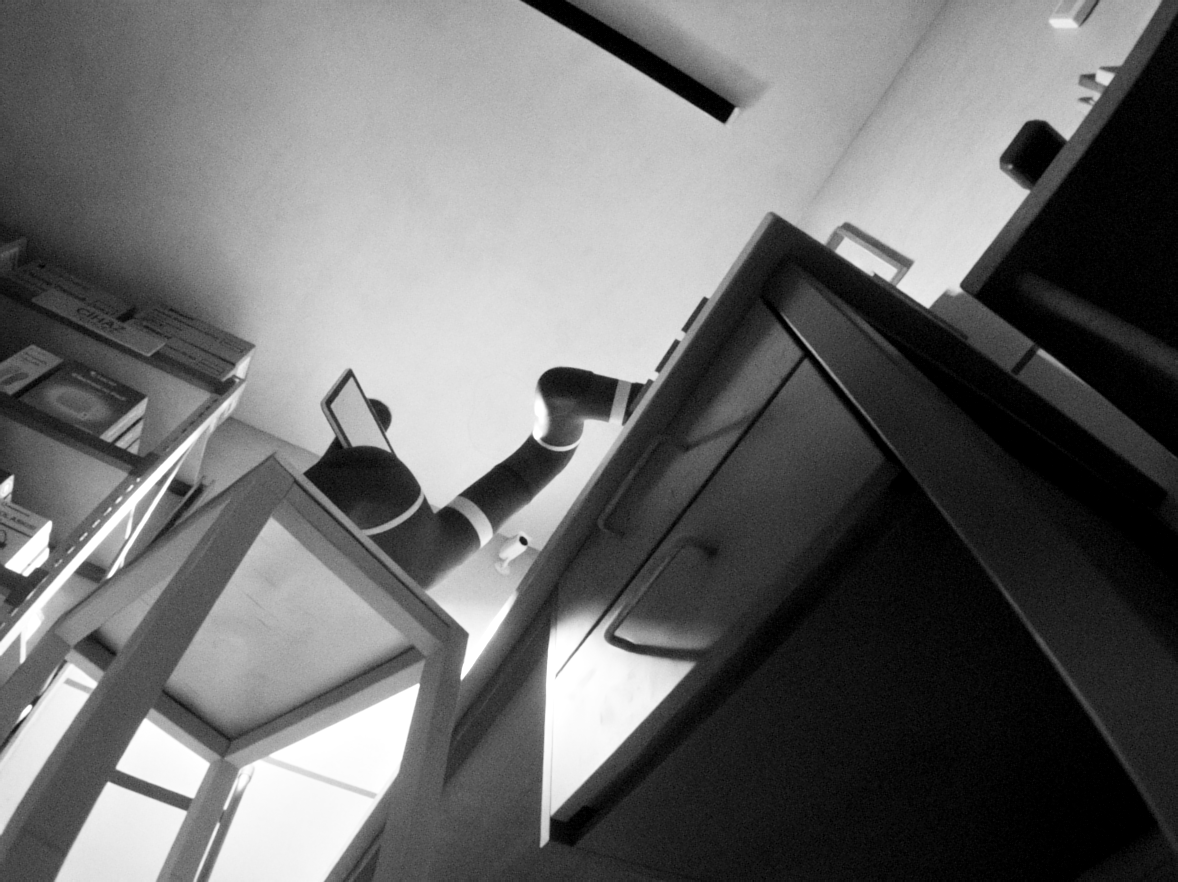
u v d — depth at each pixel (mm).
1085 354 658
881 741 510
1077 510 662
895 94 2076
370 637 825
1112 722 214
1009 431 709
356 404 1241
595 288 2507
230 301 2524
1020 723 505
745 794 543
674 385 736
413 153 2265
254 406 2754
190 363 2170
